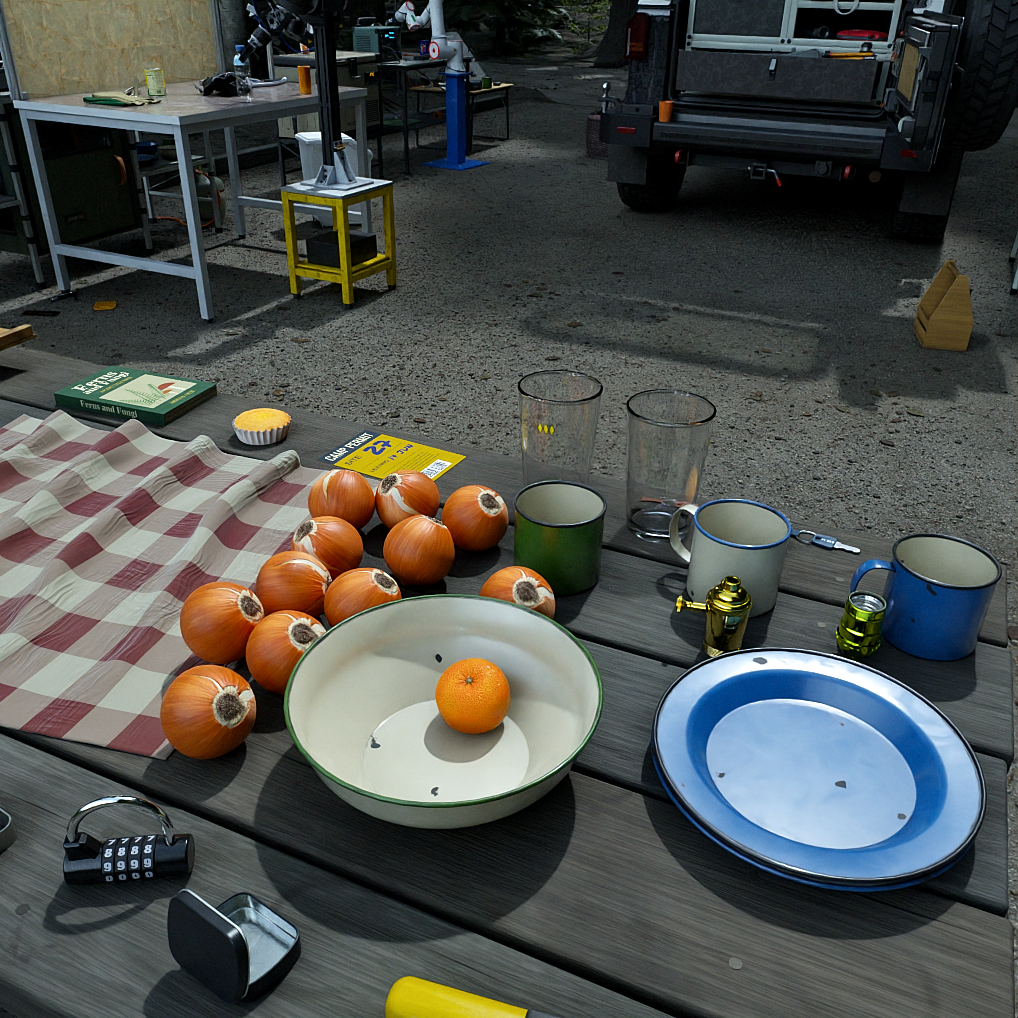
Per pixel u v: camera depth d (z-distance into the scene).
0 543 0.931
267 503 1.035
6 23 3.623
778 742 0.712
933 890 0.619
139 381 1.291
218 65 4.660
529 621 0.752
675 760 0.670
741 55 4.565
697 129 4.789
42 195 3.923
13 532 0.947
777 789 0.671
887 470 2.803
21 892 0.596
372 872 0.615
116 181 4.456
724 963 0.563
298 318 3.918
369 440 1.181
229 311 3.980
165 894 0.597
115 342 3.623
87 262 4.593
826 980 0.555
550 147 7.980
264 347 3.600
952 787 0.651
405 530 0.872
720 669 0.758
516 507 0.877
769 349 3.705
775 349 3.706
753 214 5.839
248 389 3.244
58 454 1.129
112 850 0.593
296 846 0.635
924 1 4.277
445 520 0.936
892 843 0.611
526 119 9.510
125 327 3.776
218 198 5.169
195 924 0.524
